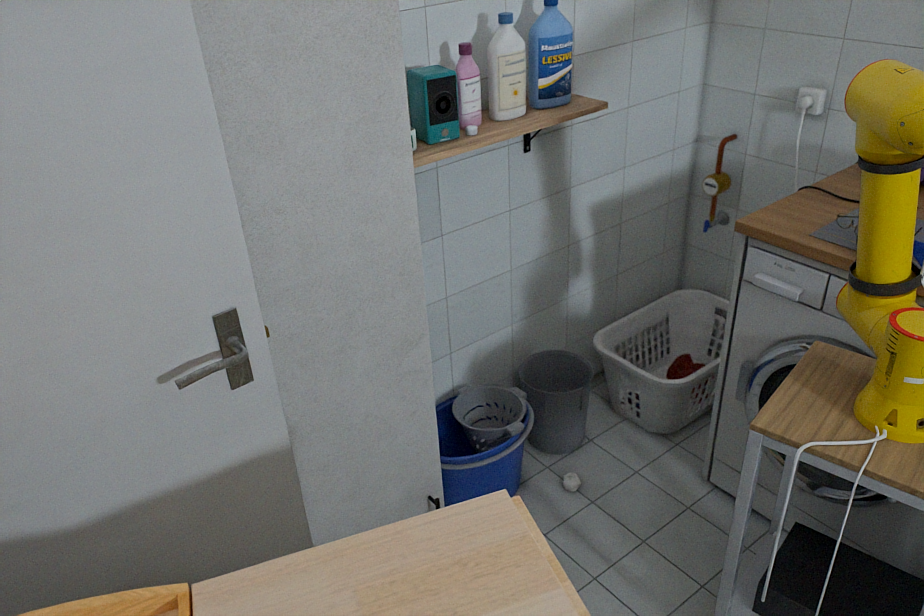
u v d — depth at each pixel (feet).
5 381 3.390
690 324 9.251
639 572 6.651
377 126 4.588
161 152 3.453
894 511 5.912
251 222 4.316
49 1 2.959
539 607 2.904
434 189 6.532
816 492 6.265
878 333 4.513
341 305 4.948
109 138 3.287
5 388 3.401
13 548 3.713
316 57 4.173
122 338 3.667
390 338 5.331
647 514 7.229
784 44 7.403
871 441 4.480
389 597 2.981
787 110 7.620
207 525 4.438
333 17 4.145
